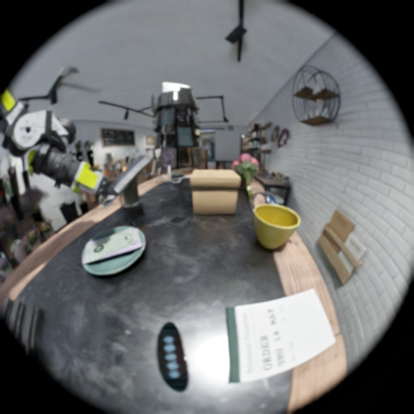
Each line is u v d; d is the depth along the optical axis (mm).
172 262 218
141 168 269
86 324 80
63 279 132
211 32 356
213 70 1057
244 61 764
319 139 747
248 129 4673
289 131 1346
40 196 857
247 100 2007
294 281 152
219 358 71
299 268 173
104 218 369
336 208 621
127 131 3405
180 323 117
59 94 511
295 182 1364
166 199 512
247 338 86
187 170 1112
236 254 231
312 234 939
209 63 896
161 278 184
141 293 154
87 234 280
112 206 464
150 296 151
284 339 70
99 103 1381
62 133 115
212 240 274
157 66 878
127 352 66
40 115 51
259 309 119
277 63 618
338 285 420
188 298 152
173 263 216
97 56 334
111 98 1386
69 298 104
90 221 348
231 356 68
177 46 556
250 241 263
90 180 143
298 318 88
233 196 357
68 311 83
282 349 59
